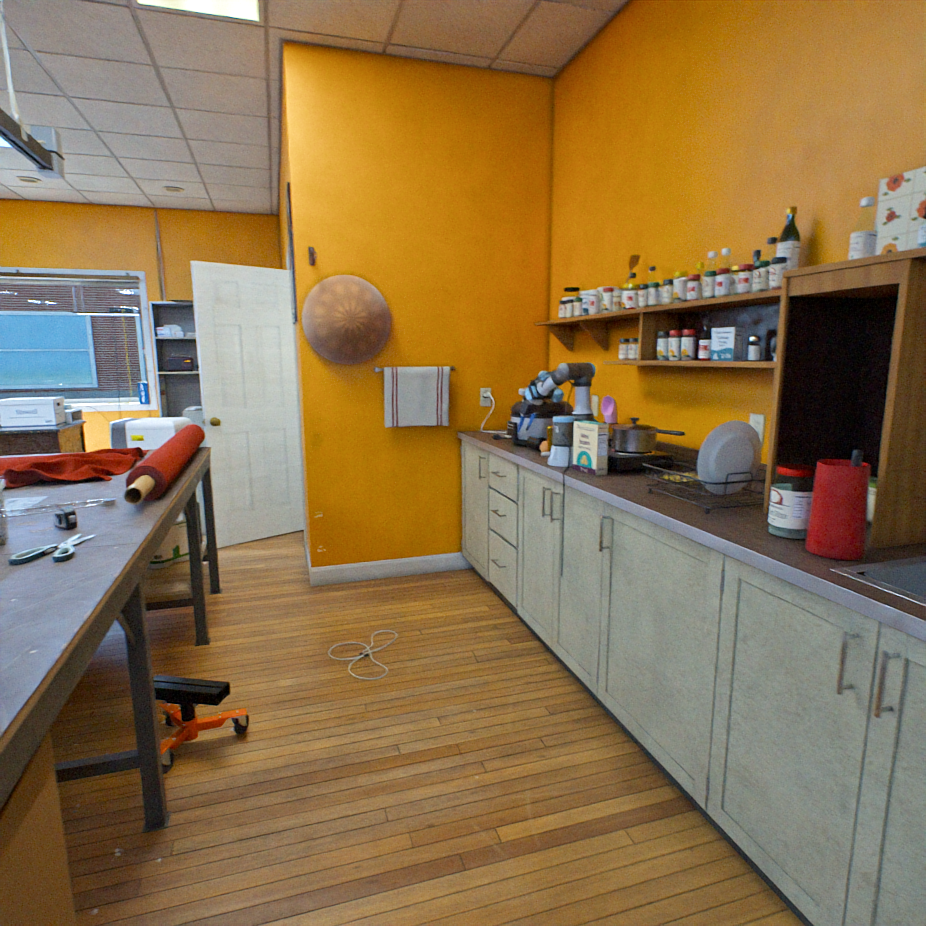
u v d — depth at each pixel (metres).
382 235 3.469
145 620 1.710
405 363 3.630
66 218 6.402
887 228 1.703
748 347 2.237
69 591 1.323
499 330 3.769
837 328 1.732
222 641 2.968
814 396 1.748
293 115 3.232
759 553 1.425
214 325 4.187
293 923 1.485
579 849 1.703
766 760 1.477
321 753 2.124
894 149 1.684
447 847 1.713
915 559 1.366
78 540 1.670
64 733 2.245
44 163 2.854
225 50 3.260
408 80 3.373
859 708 1.219
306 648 2.891
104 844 1.731
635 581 1.989
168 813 1.842
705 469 1.868
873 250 1.638
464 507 3.814
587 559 2.299
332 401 3.540
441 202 3.536
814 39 1.906
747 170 2.201
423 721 2.306
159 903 1.542
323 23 3.002
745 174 2.212
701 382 2.506
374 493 3.705
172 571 3.084
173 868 1.648
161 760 1.803
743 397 2.285
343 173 3.353
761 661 1.474
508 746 2.155
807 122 1.948
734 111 2.245
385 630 3.063
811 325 1.703
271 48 3.244
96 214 6.475
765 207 2.132
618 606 2.102
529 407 2.889
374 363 3.575
